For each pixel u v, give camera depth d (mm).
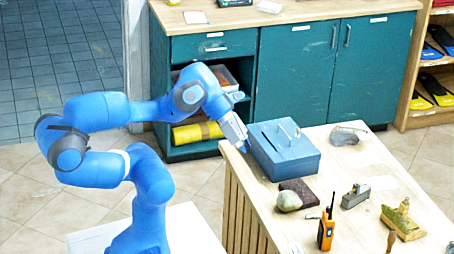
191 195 3947
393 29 4059
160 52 3873
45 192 3924
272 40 3851
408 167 4239
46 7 5948
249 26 3746
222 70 4264
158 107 2195
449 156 4350
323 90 4146
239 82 4193
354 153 2737
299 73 4027
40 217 3751
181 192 3966
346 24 3941
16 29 5586
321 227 2238
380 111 4371
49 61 5172
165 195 2127
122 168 2116
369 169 2654
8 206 3815
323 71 4071
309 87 4103
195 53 3750
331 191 2536
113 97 2007
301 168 2571
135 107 2149
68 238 2447
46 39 5461
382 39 4074
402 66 4228
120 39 5505
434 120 4608
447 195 4029
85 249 2405
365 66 4143
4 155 4196
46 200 3868
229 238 2910
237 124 2202
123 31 4112
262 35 3815
